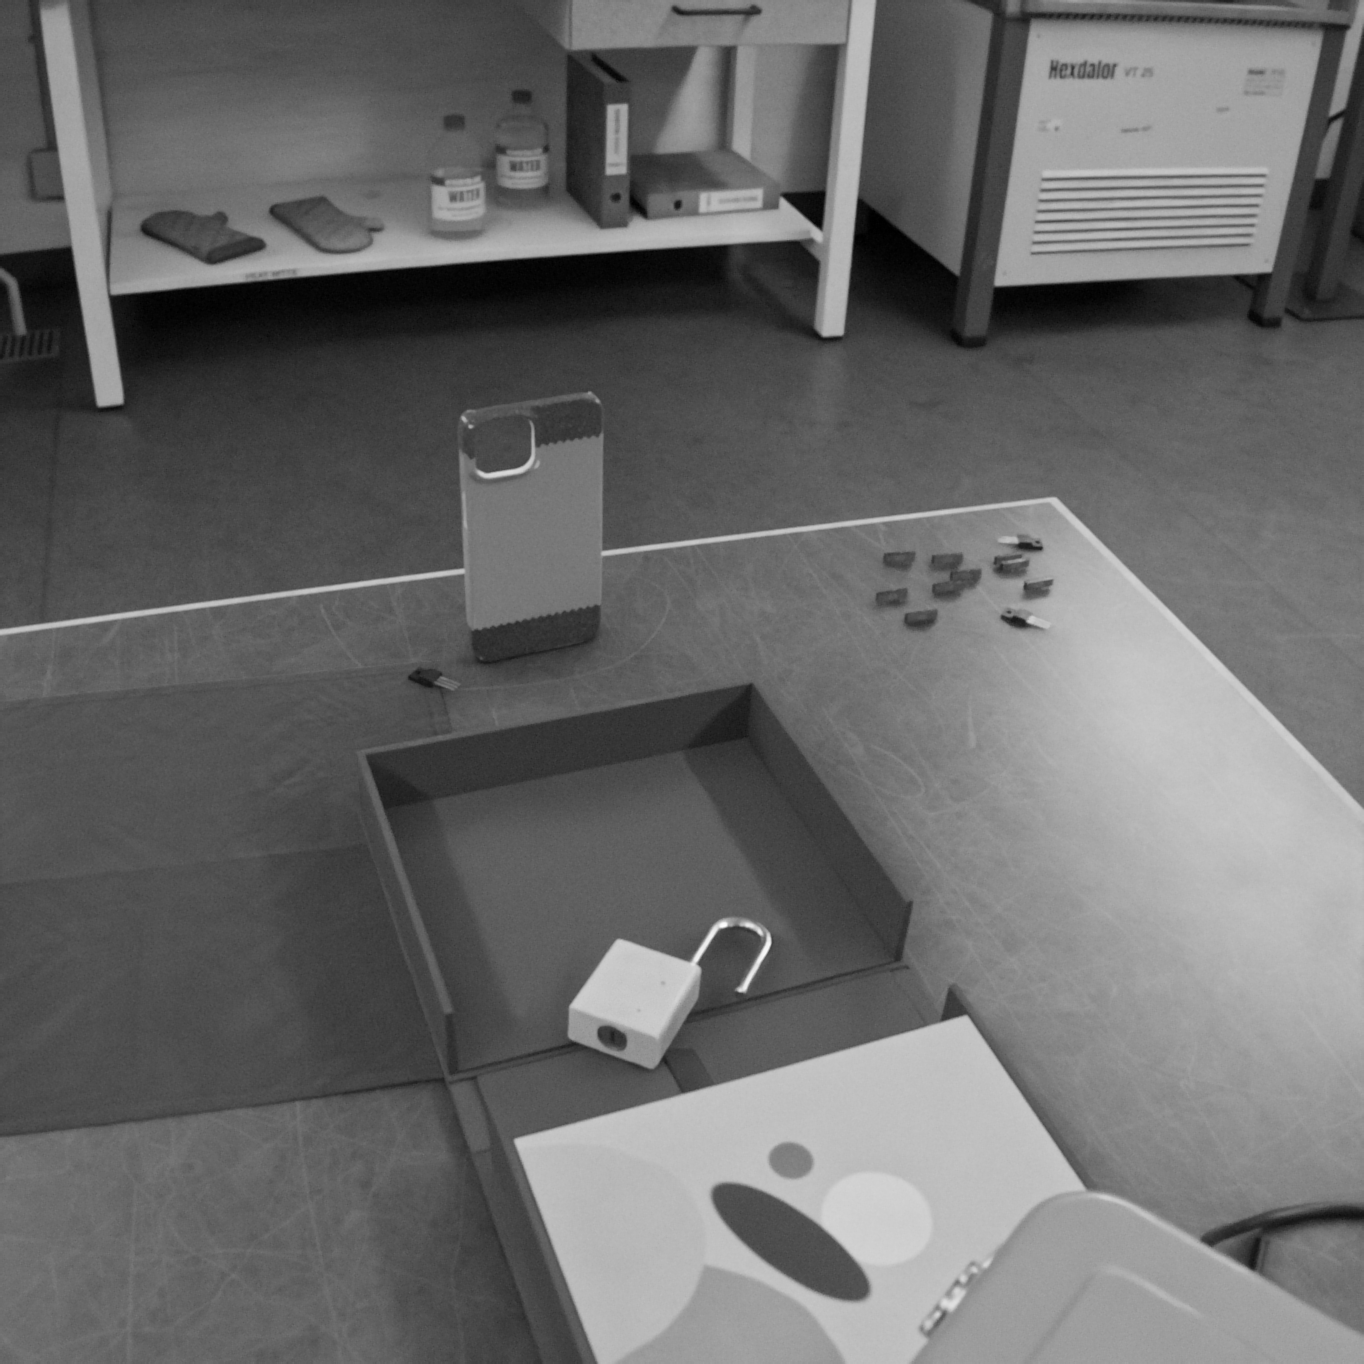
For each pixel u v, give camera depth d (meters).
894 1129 0.540
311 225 3.149
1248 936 0.679
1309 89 3.256
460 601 0.881
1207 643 2.428
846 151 3.119
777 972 0.644
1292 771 0.780
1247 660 2.393
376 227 3.189
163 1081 0.587
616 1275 0.486
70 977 0.629
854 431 2.997
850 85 3.038
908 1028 0.619
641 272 3.665
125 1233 0.530
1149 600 0.920
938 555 0.931
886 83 3.535
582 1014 0.594
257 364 3.157
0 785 0.728
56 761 0.746
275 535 2.586
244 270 3.001
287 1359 0.494
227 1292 0.513
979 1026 0.581
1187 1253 0.359
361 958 0.647
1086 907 0.692
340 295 3.483
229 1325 0.503
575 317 3.417
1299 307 3.693
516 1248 0.529
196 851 0.697
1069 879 0.707
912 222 3.523
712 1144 0.531
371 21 3.373
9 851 0.690
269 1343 0.498
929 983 0.650
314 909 0.670
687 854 0.702
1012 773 0.771
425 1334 0.505
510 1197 0.531
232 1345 0.497
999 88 3.038
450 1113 0.584
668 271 3.678
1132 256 3.372
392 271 3.618
